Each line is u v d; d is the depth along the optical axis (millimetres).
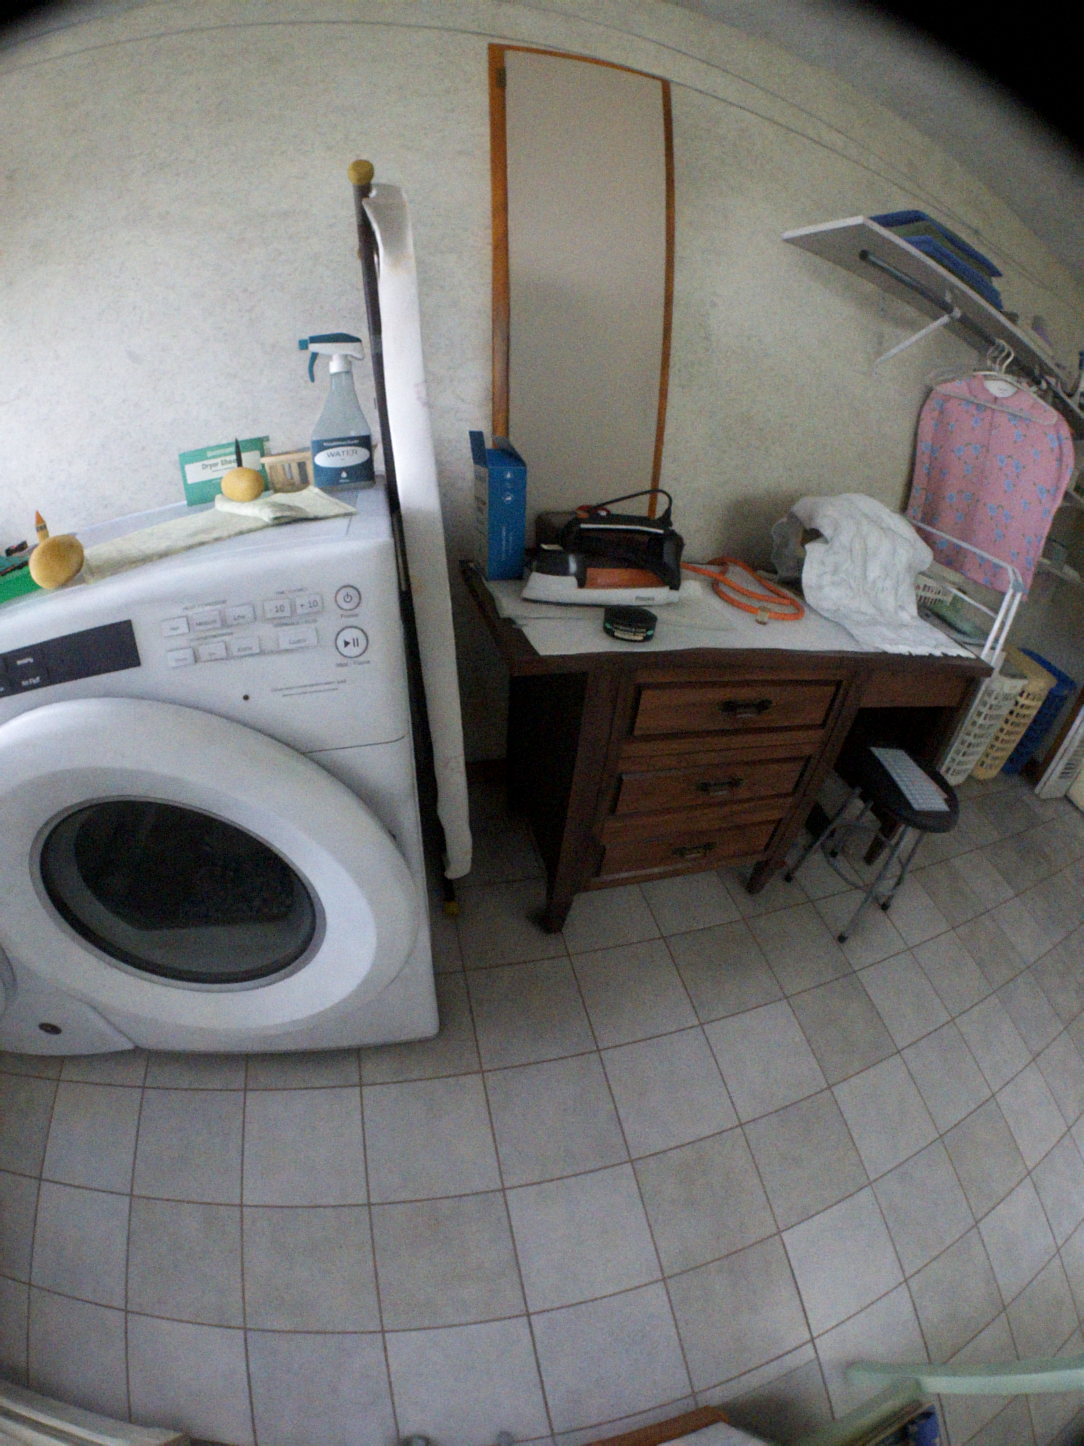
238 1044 917
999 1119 680
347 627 445
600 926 1254
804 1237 636
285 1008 764
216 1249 670
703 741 893
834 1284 543
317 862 558
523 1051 1015
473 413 971
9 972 704
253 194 536
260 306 729
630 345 852
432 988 866
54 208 401
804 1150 775
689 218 635
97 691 428
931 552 921
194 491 799
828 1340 457
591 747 864
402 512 660
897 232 459
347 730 497
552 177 564
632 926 1250
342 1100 930
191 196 501
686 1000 1082
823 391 928
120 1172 753
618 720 836
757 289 751
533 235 667
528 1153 847
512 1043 1030
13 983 720
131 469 904
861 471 1084
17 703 414
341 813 505
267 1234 707
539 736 1125
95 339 672
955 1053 848
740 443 1045
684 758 914
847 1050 927
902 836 959
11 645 385
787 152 440
